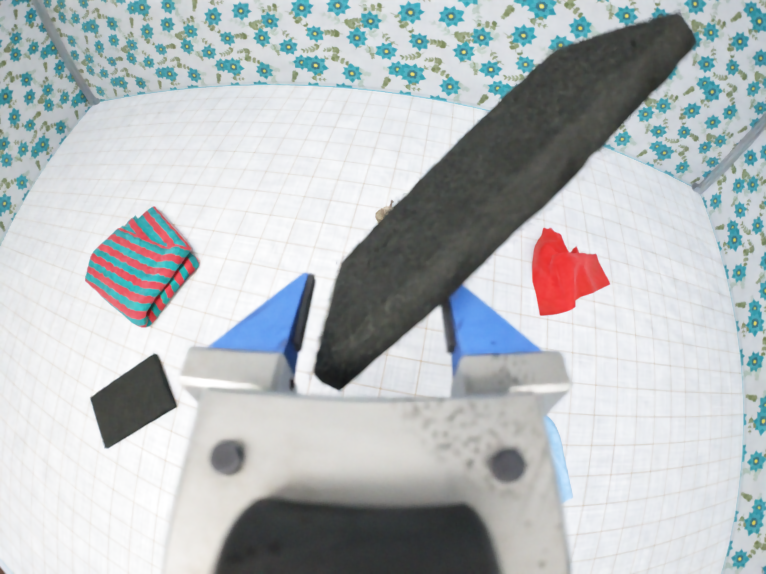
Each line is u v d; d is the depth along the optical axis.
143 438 0.356
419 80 0.611
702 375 0.413
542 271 0.480
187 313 0.436
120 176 0.549
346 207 0.517
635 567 0.284
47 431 0.330
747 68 0.276
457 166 0.118
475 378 0.072
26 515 0.248
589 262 0.483
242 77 0.648
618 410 0.396
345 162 0.557
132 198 0.523
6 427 0.311
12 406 0.331
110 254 0.436
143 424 0.354
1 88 0.328
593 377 0.417
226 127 0.599
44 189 0.545
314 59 0.594
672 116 0.478
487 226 0.074
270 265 0.472
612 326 0.450
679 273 0.498
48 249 0.472
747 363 0.401
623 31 0.069
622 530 0.317
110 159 0.573
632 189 0.578
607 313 0.459
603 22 0.374
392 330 0.087
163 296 0.425
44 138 0.548
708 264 0.513
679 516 0.311
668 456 0.359
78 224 0.498
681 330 0.449
